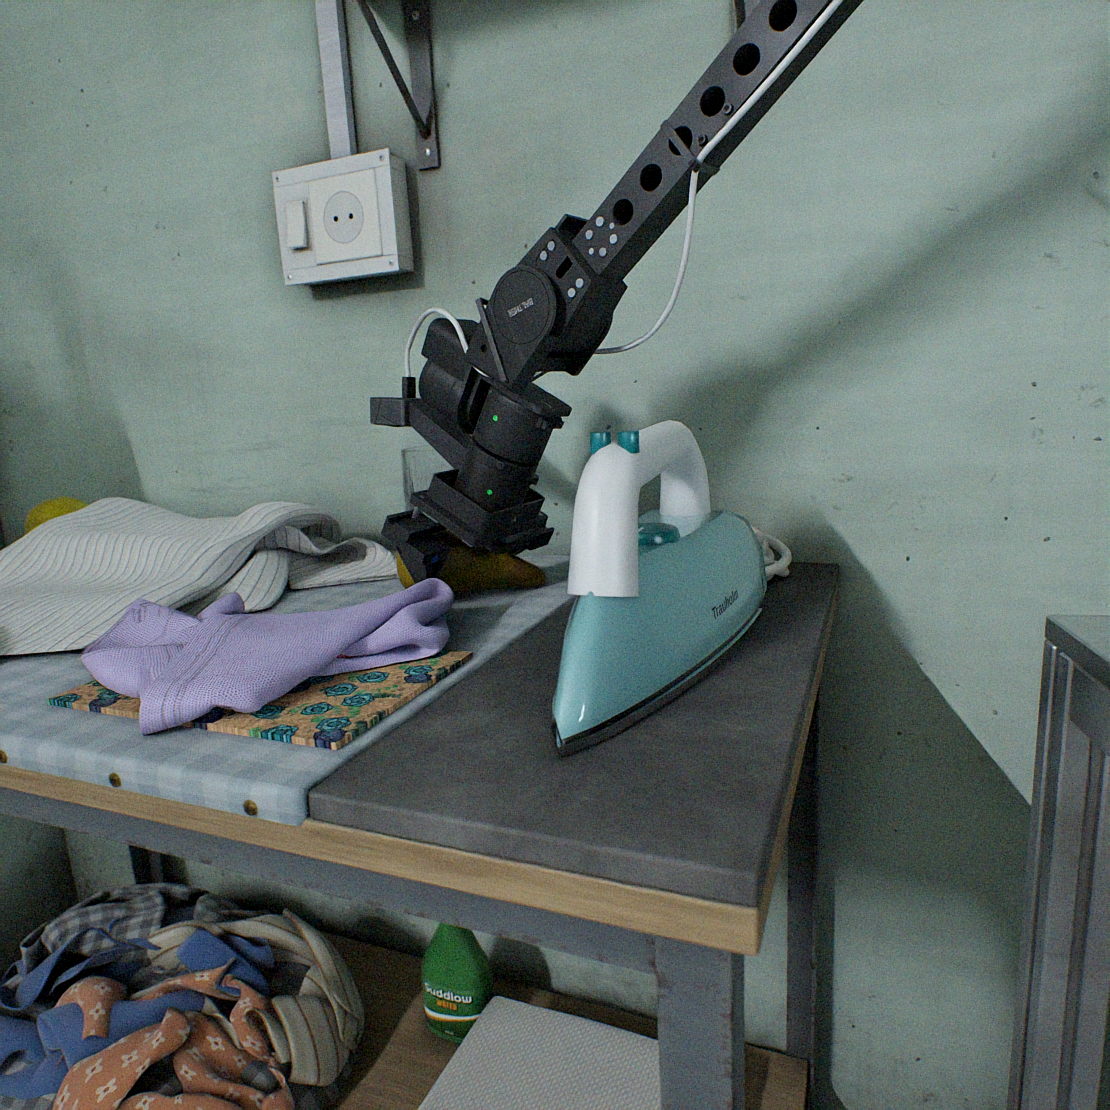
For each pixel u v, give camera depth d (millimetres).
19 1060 769
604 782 341
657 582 432
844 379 686
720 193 694
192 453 1002
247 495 981
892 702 729
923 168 630
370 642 493
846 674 740
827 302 678
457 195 790
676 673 432
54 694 489
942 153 623
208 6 856
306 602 685
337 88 803
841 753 757
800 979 806
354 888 369
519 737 391
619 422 774
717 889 278
